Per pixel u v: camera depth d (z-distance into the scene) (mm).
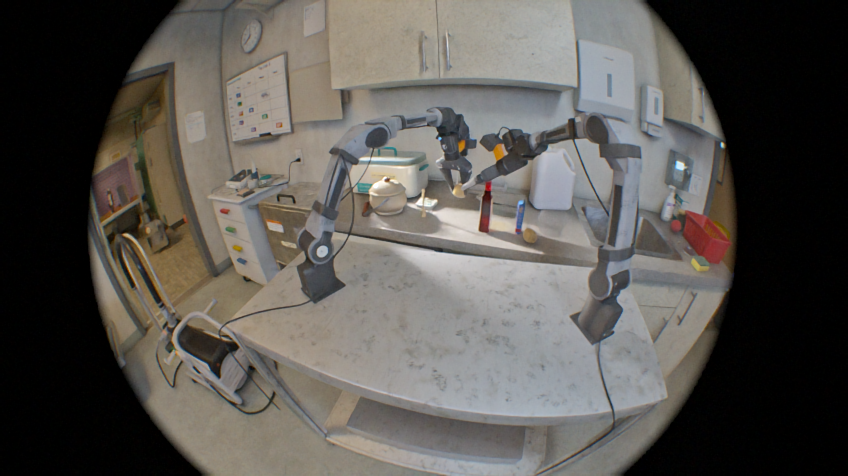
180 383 973
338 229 1017
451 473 683
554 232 848
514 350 431
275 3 1198
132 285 963
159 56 970
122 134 2688
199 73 1474
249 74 1571
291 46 1362
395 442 766
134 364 891
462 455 690
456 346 455
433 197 1187
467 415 346
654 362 307
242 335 468
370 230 953
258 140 1727
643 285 653
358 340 475
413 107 1297
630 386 288
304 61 1386
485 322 504
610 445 649
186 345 962
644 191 974
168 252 2497
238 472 596
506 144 704
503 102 1115
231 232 1626
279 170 1889
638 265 620
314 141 1636
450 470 690
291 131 1649
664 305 631
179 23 976
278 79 1499
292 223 1329
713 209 1237
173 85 1253
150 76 1017
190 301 1726
